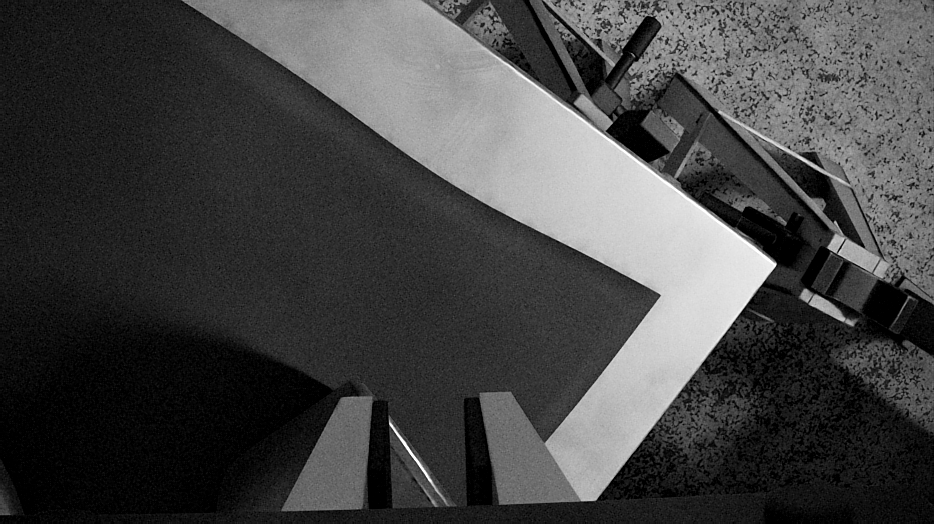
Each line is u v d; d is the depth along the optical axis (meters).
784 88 1.551
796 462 1.670
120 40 0.530
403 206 0.572
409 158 0.567
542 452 0.190
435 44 0.562
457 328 0.590
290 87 0.548
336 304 0.576
